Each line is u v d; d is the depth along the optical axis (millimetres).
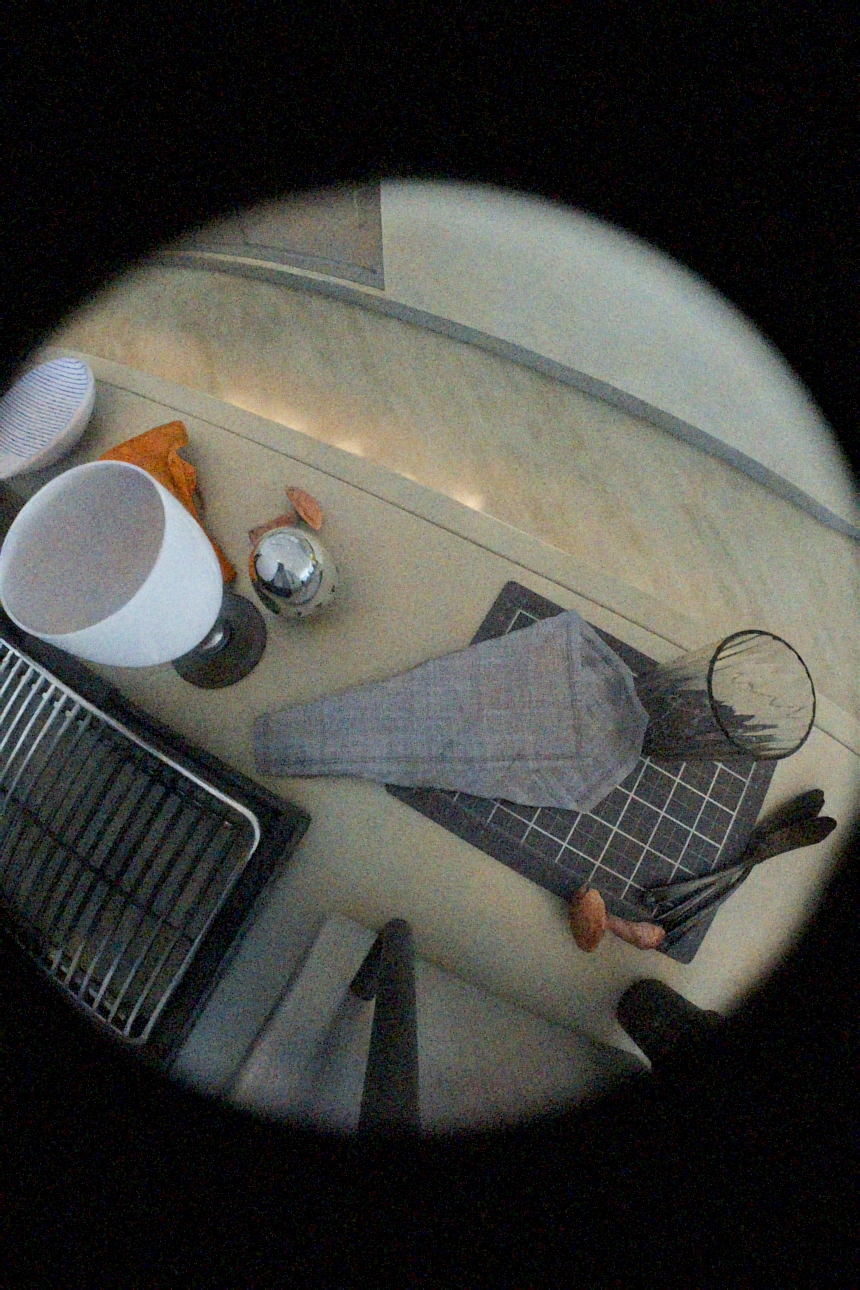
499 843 265
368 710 280
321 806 274
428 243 1188
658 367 1209
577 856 263
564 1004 243
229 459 339
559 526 1328
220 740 284
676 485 1371
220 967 208
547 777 269
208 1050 234
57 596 197
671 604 1264
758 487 1376
